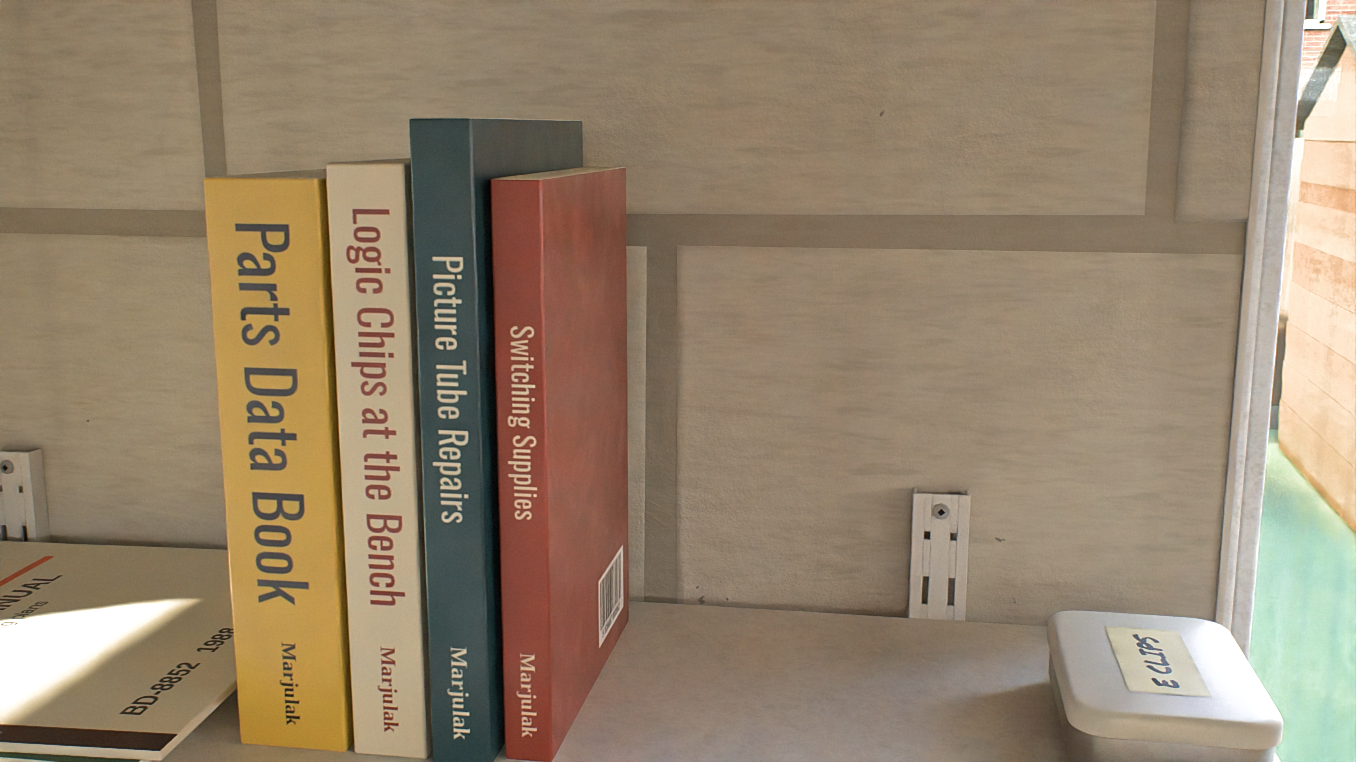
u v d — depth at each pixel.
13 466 0.677
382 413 0.449
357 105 0.623
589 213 0.499
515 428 0.448
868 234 0.596
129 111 0.643
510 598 0.460
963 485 0.609
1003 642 0.580
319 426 0.454
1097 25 0.562
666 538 0.639
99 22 0.637
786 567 0.631
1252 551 0.766
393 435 0.450
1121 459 0.595
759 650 0.571
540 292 0.437
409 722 0.470
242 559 0.469
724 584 0.638
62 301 0.669
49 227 0.663
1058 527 0.605
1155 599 0.604
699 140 0.599
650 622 0.603
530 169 0.492
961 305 0.594
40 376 0.679
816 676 0.544
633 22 0.594
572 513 0.487
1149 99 0.565
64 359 0.675
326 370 0.450
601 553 0.540
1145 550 0.601
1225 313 0.576
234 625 0.475
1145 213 0.574
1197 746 0.440
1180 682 0.466
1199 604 0.601
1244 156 0.561
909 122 0.583
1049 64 0.568
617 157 0.607
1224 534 0.592
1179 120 0.565
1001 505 0.608
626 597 0.596
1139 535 0.600
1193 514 0.594
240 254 0.447
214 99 0.636
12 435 0.688
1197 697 0.454
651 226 0.612
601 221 0.520
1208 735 0.437
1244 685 0.464
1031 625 0.616
